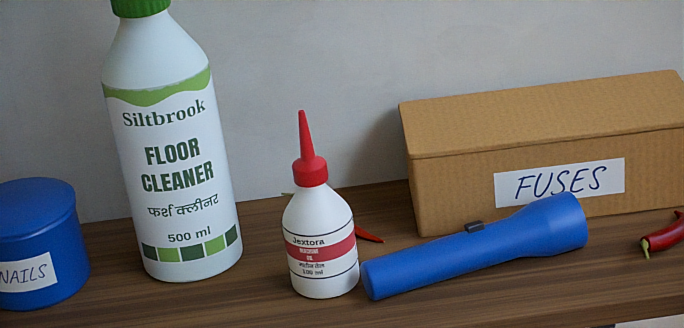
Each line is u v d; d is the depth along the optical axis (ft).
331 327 2.712
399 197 3.155
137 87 2.663
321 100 3.111
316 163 2.690
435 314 2.714
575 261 2.832
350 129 3.158
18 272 2.820
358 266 2.840
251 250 3.012
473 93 3.093
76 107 3.057
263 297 2.837
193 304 2.841
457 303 2.740
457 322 2.681
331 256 2.744
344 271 2.778
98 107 3.063
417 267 2.746
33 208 2.825
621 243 2.875
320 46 3.041
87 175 3.150
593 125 2.888
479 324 2.679
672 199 2.971
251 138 3.144
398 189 3.189
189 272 2.894
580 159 2.902
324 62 3.062
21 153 3.103
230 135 3.134
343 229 2.735
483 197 2.936
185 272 2.893
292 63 3.056
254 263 2.962
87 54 2.993
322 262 2.746
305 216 2.715
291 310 2.782
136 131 2.716
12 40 2.959
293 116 3.125
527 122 2.933
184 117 2.714
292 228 2.730
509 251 2.794
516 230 2.795
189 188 2.792
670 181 2.946
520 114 2.971
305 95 3.100
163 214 2.816
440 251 2.761
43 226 2.786
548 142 2.868
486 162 2.890
